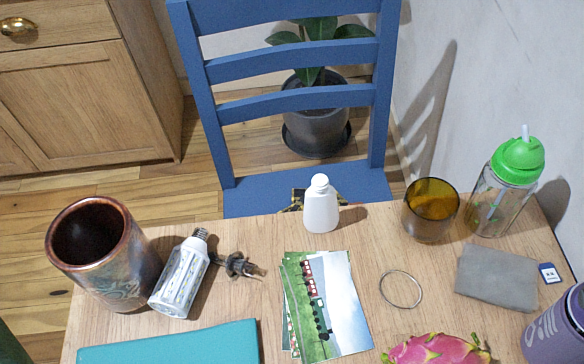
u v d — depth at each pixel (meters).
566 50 0.673
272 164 1.759
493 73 0.913
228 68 0.903
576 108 0.666
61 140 1.608
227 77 0.921
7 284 1.553
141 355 0.660
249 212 1.116
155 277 0.676
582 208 0.678
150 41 1.561
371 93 0.984
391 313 0.670
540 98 0.756
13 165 1.683
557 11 0.684
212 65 0.888
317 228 0.736
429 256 0.716
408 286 0.691
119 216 0.637
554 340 0.541
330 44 0.898
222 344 0.650
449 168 1.230
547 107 0.739
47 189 1.766
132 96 1.459
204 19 0.822
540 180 0.784
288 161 1.762
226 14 0.824
